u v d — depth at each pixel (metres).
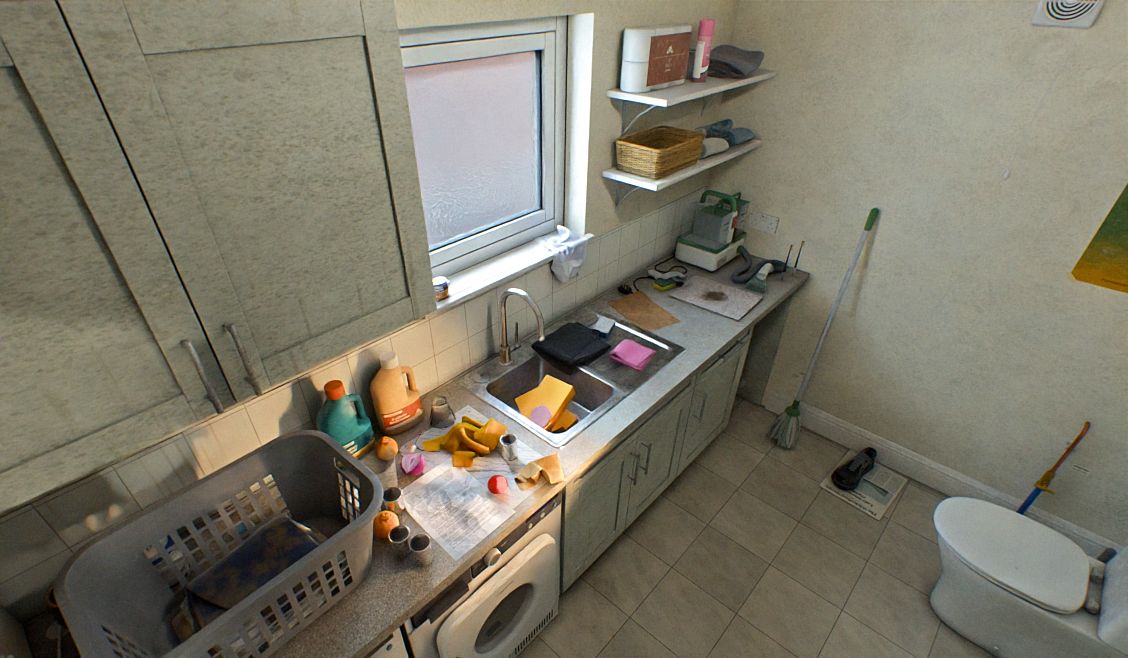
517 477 1.609
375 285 1.238
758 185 2.704
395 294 1.289
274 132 0.954
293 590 1.257
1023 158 1.994
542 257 2.096
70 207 0.794
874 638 2.136
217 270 0.970
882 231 2.416
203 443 1.416
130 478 1.316
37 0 0.684
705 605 2.244
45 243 0.790
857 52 2.195
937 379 2.528
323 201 1.069
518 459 1.691
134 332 0.921
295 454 1.421
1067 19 1.749
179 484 1.413
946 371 2.486
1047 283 2.103
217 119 0.884
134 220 0.851
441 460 1.687
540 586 1.830
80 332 0.865
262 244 1.017
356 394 1.625
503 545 1.609
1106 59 1.756
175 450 1.369
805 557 2.427
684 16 2.169
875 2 2.089
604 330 2.232
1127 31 1.702
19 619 1.262
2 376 0.816
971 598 2.019
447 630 1.510
